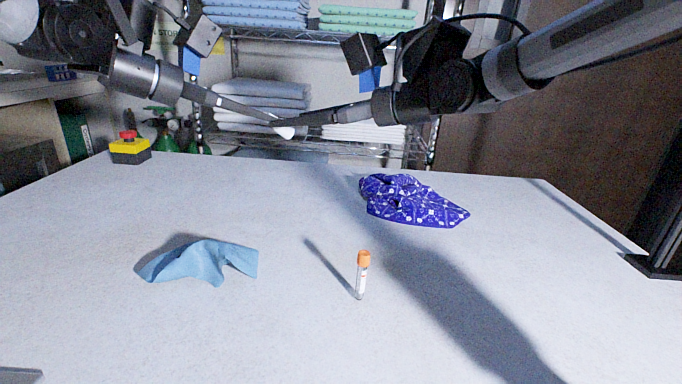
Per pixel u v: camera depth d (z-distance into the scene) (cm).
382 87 46.1
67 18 31.7
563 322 45.5
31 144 114.4
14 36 29.6
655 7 21.7
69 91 123.5
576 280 54.4
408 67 42.4
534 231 68.6
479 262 57.2
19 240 54.1
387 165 154.3
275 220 65.6
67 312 41.4
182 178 81.1
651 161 130.9
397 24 94.7
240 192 76.1
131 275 48.3
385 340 40.7
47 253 51.6
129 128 154.5
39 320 40.0
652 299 51.3
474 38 117.1
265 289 47.5
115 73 39.4
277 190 78.4
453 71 35.7
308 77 140.1
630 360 40.5
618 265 59.2
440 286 50.7
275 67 139.2
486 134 131.0
